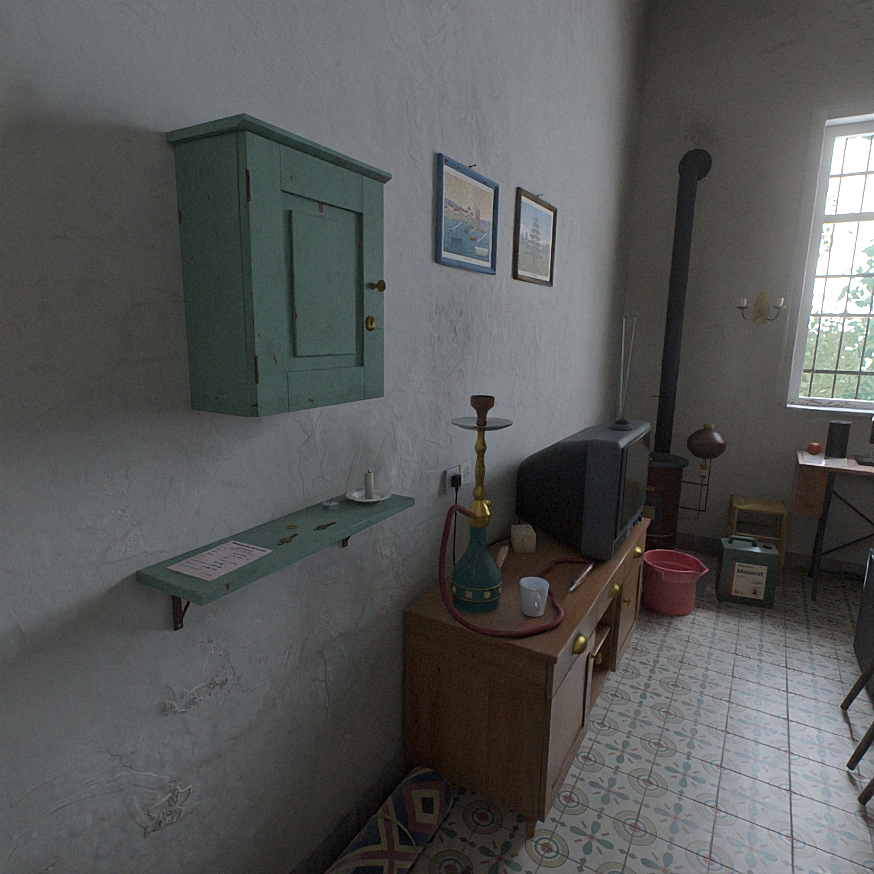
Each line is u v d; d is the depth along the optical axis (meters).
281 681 1.314
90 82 0.820
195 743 1.120
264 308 0.927
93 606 0.912
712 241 3.504
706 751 2.014
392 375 1.561
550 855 1.605
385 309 1.498
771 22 3.186
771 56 3.211
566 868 1.567
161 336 0.960
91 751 0.936
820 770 1.934
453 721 1.703
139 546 0.969
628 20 3.132
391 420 1.581
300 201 0.979
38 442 0.815
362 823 1.666
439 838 1.653
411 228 1.559
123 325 0.902
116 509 0.926
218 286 0.938
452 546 1.997
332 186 1.031
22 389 0.790
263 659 1.256
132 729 0.997
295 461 1.272
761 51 3.230
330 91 1.235
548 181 2.386
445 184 1.675
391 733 1.778
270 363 0.951
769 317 3.418
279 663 1.301
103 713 0.947
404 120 1.476
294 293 0.984
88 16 0.808
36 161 0.773
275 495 1.231
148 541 0.982
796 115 3.197
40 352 0.804
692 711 2.225
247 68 1.047
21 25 0.741
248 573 0.964
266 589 1.239
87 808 0.942
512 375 2.288
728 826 1.709
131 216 0.893
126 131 0.872
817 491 3.050
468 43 1.707
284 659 1.314
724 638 2.759
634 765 1.943
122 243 0.886
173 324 0.977
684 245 3.355
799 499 3.099
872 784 1.755
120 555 0.941
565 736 1.734
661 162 3.575
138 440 0.946
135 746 1.006
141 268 0.917
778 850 1.632
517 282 2.226
